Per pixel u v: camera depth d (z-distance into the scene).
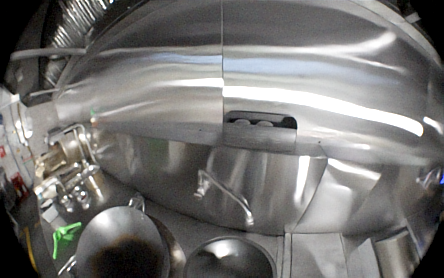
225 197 0.531
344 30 0.248
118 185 0.815
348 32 0.244
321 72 0.350
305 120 0.434
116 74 0.598
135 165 0.656
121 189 0.782
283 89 0.417
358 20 0.199
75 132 0.903
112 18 0.350
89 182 0.673
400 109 0.243
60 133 0.526
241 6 0.328
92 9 0.252
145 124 0.665
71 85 0.895
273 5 0.297
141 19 0.424
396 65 0.187
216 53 0.430
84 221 0.442
